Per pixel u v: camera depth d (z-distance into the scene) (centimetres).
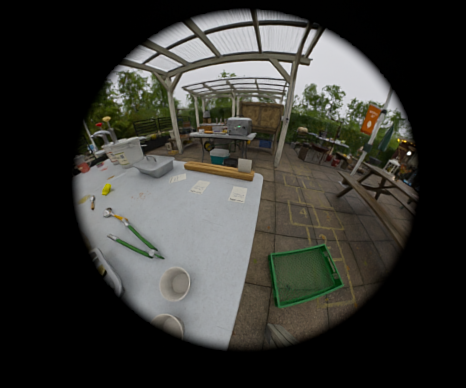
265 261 70.7
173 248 18.3
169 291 10.3
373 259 53.2
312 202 133.2
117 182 34.7
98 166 47.2
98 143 451.8
